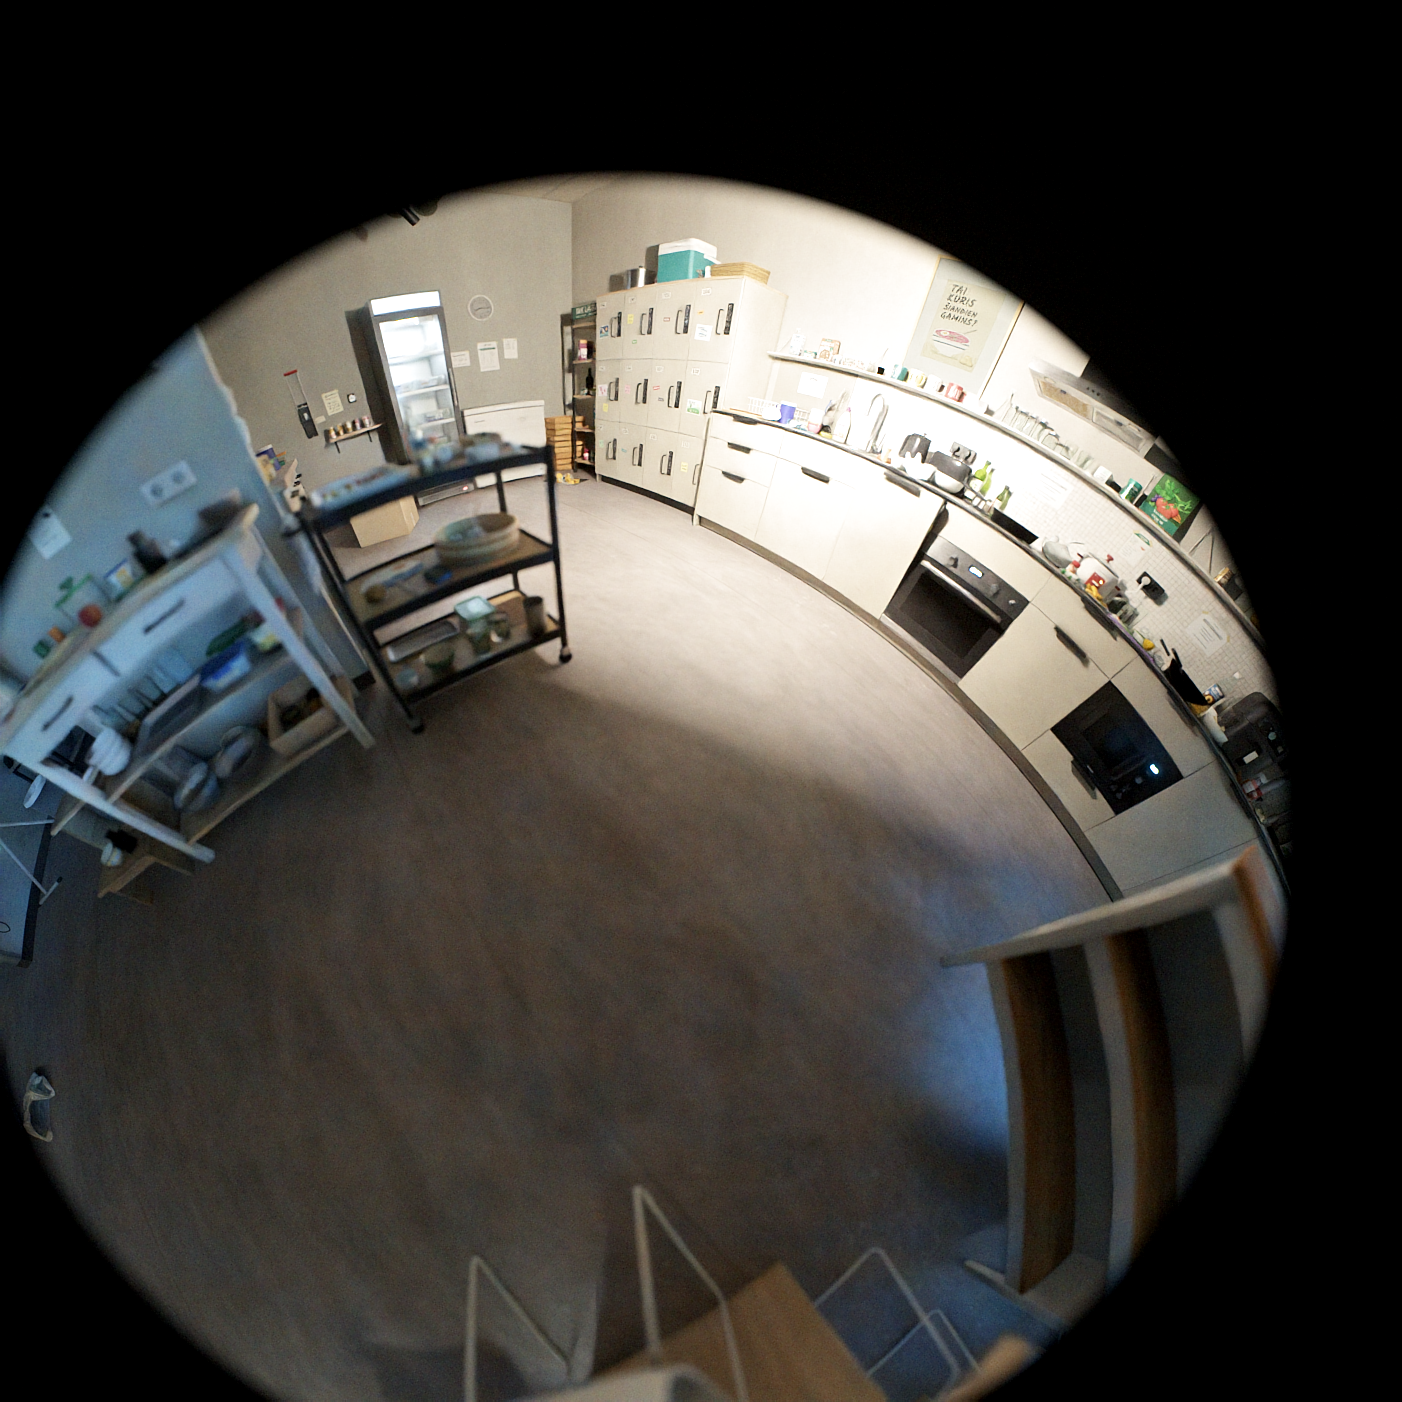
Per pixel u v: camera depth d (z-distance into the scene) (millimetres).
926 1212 594
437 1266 535
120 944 759
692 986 919
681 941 970
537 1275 555
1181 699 485
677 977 928
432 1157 681
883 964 949
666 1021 878
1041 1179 416
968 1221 551
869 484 1132
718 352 1157
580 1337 466
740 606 1706
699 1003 900
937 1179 640
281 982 829
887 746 1334
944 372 664
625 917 992
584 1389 188
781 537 1792
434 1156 683
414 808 1104
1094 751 934
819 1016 886
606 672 1402
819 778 1230
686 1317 503
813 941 978
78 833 561
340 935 913
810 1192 667
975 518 894
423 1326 431
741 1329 413
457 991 880
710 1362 351
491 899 994
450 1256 556
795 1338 331
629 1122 763
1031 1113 510
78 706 338
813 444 1220
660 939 970
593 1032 859
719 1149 733
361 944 908
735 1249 601
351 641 1154
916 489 963
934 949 968
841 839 1127
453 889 999
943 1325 369
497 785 1153
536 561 960
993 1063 788
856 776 1248
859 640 1683
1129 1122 251
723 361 1192
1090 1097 452
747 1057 840
